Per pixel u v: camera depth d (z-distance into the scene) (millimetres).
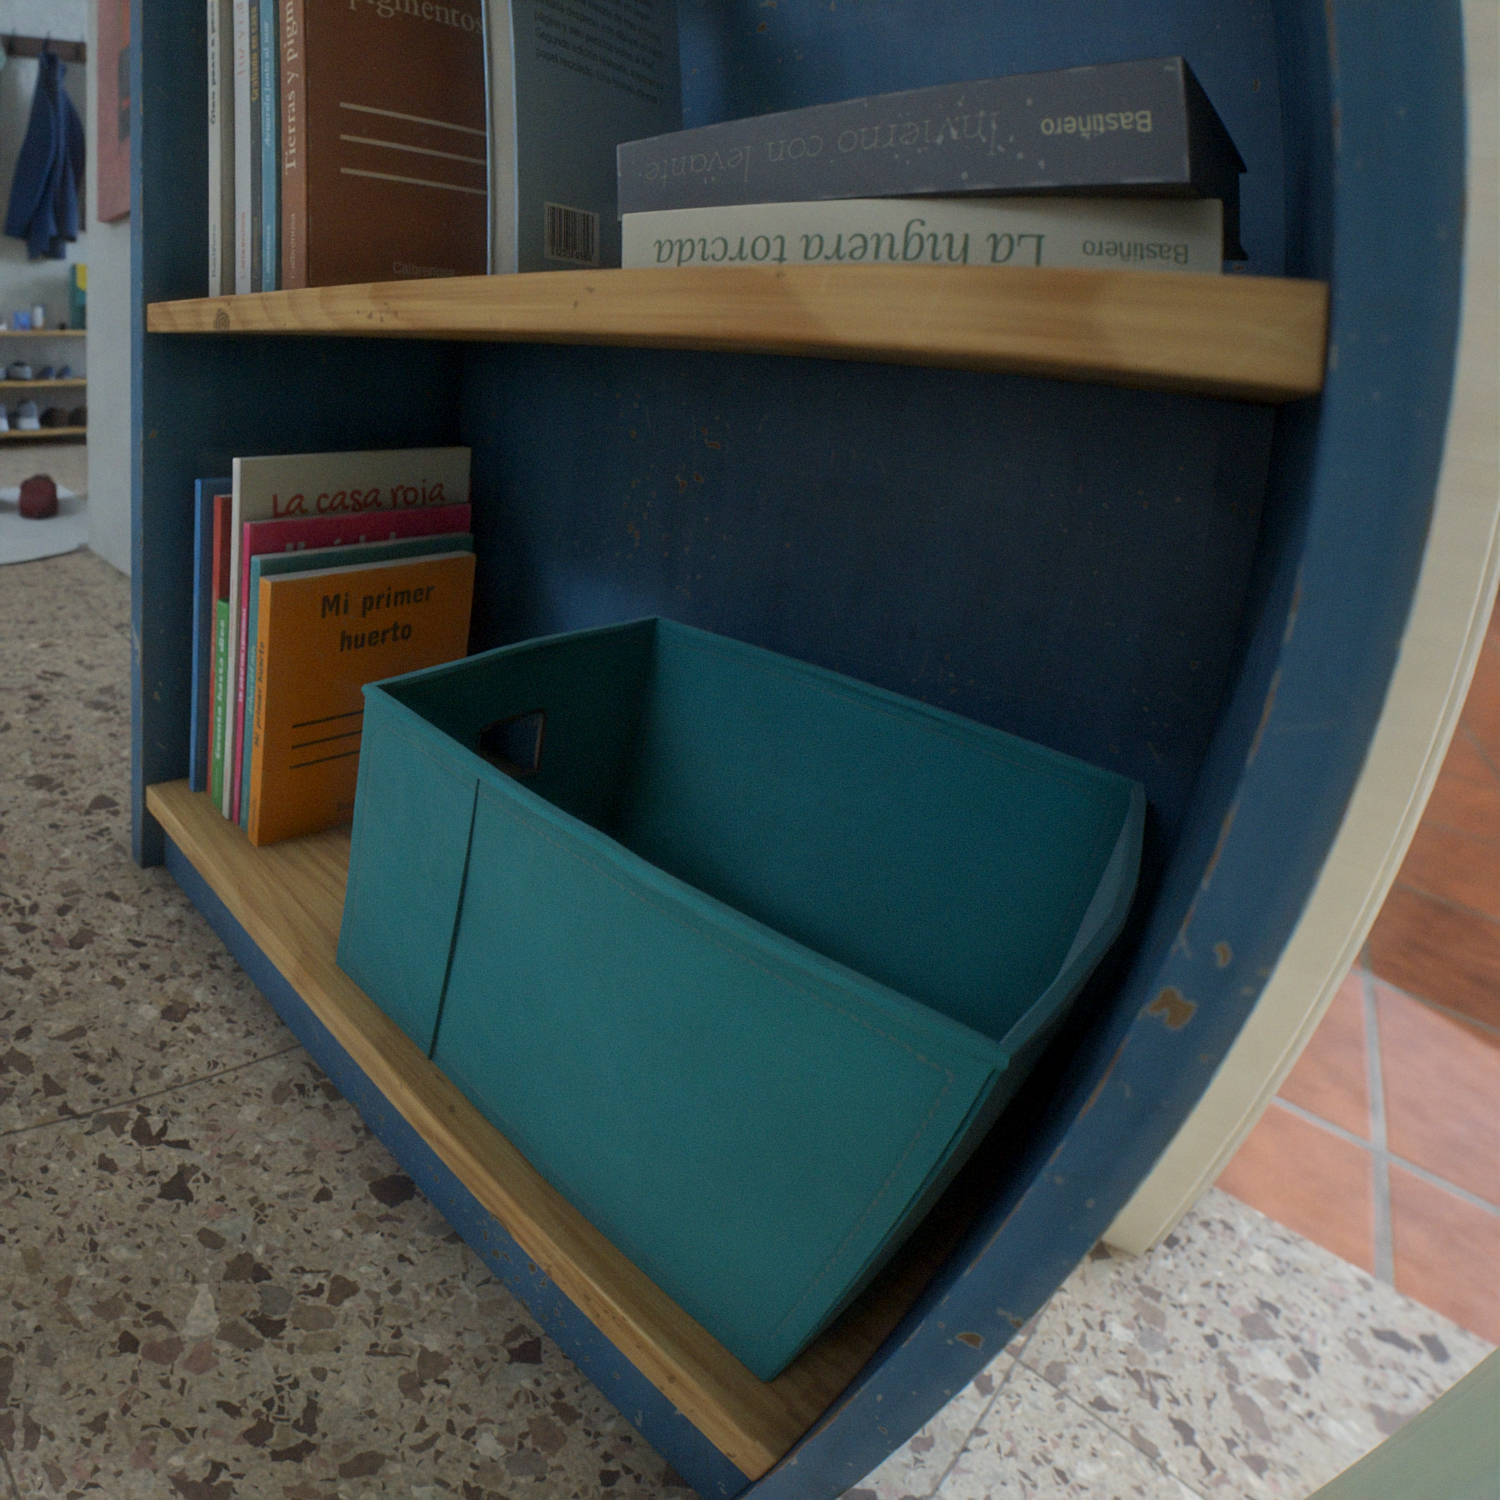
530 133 354
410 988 363
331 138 443
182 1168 367
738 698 421
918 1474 124
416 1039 358
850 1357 150
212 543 587
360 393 644
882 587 361
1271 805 67
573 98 364
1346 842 125
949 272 134
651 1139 222
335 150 445
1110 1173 78
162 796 616
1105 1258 164
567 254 376
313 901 483
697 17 425
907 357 204
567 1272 228
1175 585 211
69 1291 294
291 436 627
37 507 1985
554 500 595
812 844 368
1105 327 103
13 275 3460
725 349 353
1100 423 245
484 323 280
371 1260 303
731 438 450
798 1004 180
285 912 474
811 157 221
